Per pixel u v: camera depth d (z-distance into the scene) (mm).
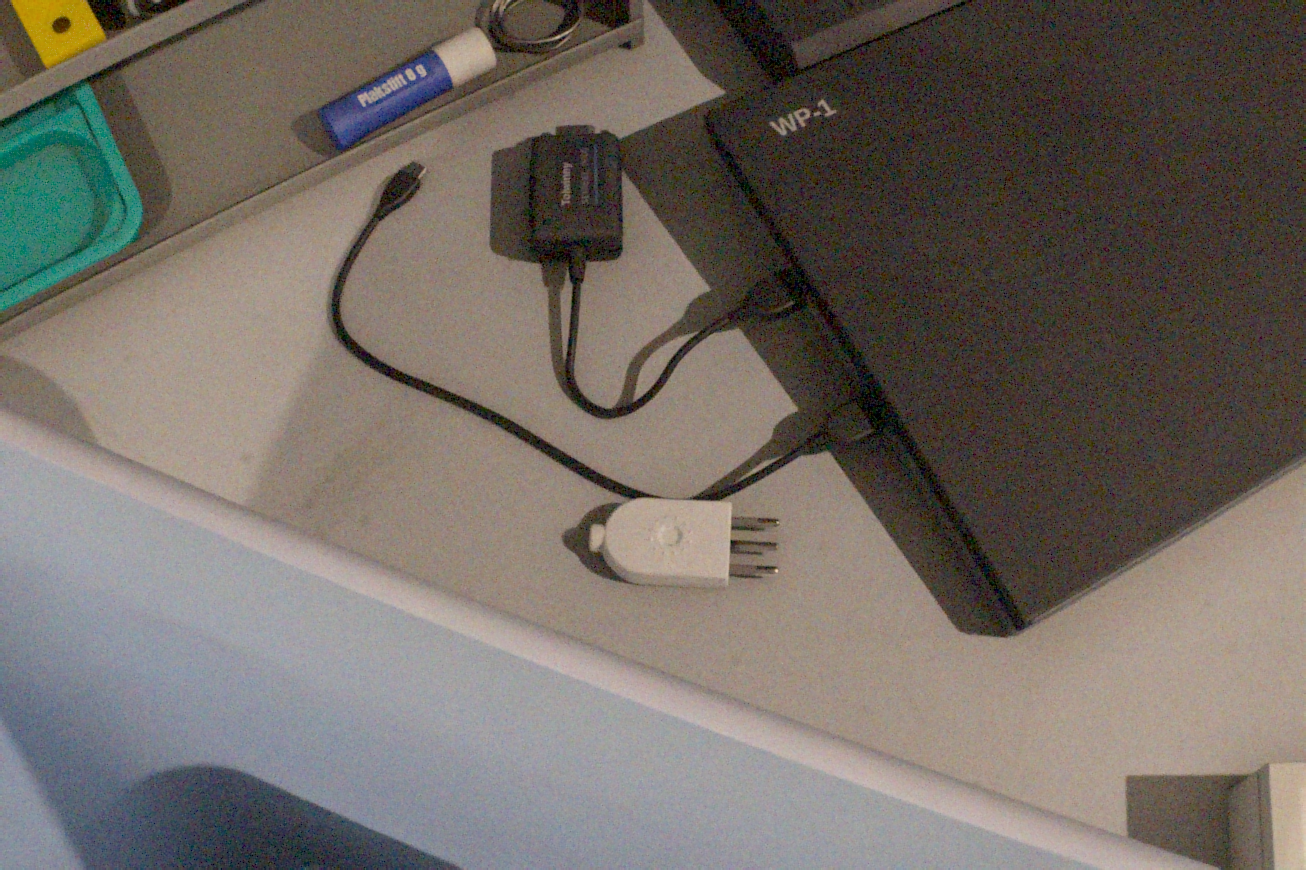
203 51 673
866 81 640
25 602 325
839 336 603
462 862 412
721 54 700
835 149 628
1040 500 573
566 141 655
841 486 606
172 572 269
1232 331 601
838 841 248
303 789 415
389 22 684
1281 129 638
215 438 621
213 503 239
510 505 605
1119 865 211
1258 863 504
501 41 686
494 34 687
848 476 607
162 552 260
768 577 590
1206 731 557
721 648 578
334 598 240
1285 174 629
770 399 623
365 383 630
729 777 239
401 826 401
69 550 289
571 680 227
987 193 621
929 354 594
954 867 236
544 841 341
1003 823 214
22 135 636
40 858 376
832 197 619
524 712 253
